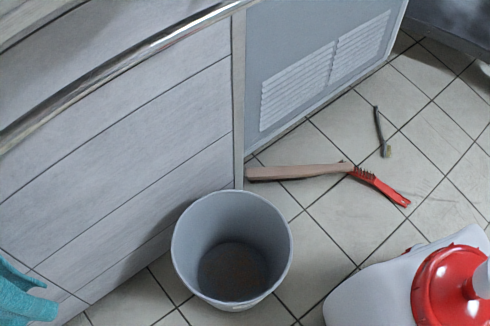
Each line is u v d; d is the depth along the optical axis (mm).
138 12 416
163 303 921
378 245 994
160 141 632
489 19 1199
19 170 454
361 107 1210
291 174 1043
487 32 1157
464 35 1134
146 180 686
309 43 839
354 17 883
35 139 441
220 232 940
